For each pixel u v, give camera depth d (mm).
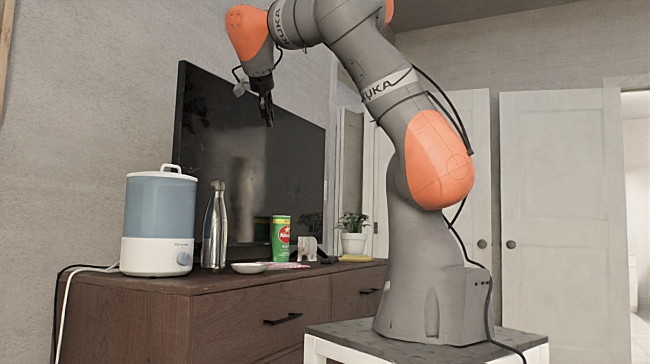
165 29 1501
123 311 1004
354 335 943
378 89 976
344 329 999
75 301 1081
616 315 2898
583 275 2976
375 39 953
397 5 3424
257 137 1652
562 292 2996
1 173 1029
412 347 855
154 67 1455
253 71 1316
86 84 1232
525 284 3062
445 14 3540
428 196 949
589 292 2956
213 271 1195
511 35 3465
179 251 1083
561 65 3282
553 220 3060
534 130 3158
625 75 3091
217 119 1450
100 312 1037
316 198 2071
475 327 893
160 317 953
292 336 1303
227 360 1034
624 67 3099
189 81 1337
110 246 1290
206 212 1223
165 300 952
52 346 1101
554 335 2978
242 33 1236
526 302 3046
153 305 965
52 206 1138
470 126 3188
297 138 1923
